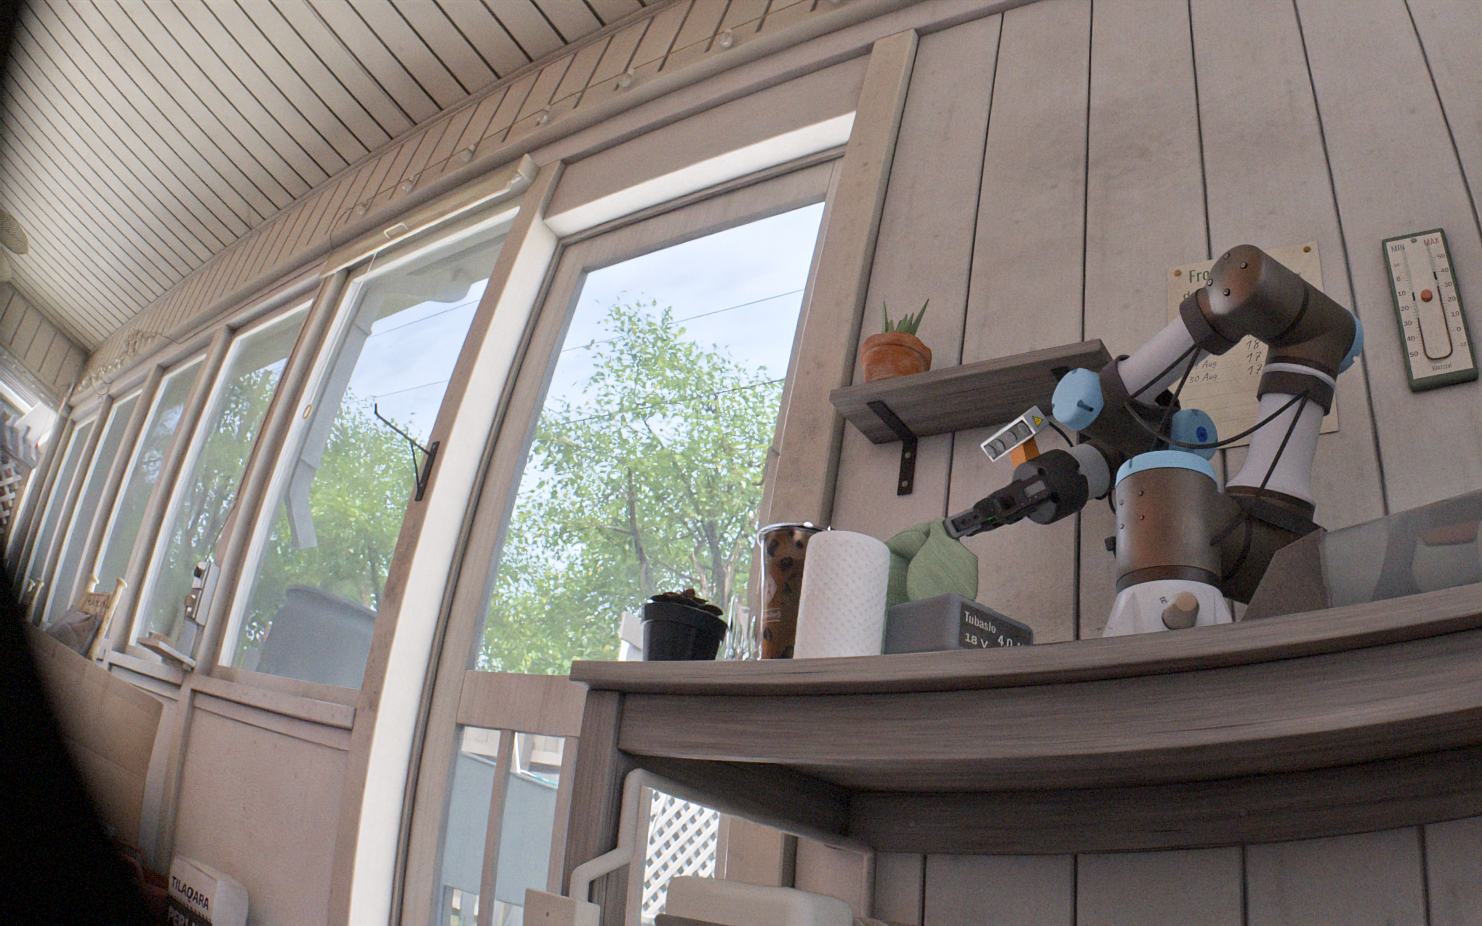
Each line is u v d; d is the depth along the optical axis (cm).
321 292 245.6
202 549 213.5
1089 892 97.0
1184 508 86.1
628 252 208.7
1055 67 179.6
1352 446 119.2
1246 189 148.2
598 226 216.5
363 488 193.8
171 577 214.1
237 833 135.2
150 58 224.6
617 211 213.1
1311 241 138.6
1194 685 64.8
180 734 156.4
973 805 104.4
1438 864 88.0
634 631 149.5
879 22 204.9
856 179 175.1
